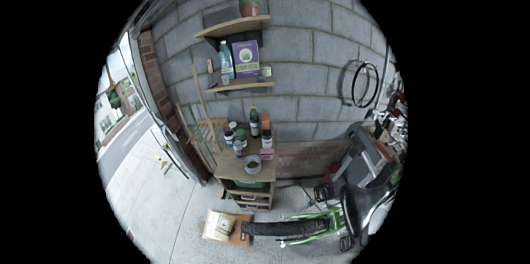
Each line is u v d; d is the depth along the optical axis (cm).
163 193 129.4
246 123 91.9
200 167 138.7
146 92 58.7
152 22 39.0
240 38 54.1
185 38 53.5
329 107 71.1
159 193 127.9
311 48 50.4
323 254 50.0
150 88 61.7
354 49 39.6
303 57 55.2
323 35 42.9
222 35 50.2
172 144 93.2
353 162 80.1
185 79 73.5
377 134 52.2
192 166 113.2
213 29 35.0
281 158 113.1
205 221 103.1
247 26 40.7
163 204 113.1
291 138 95.0
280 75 65.2
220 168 66.2
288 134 92.8
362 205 10.1
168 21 42.6
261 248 75.5
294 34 47.8
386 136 51.5
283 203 116.0
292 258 59.1
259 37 52.7
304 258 54.9
